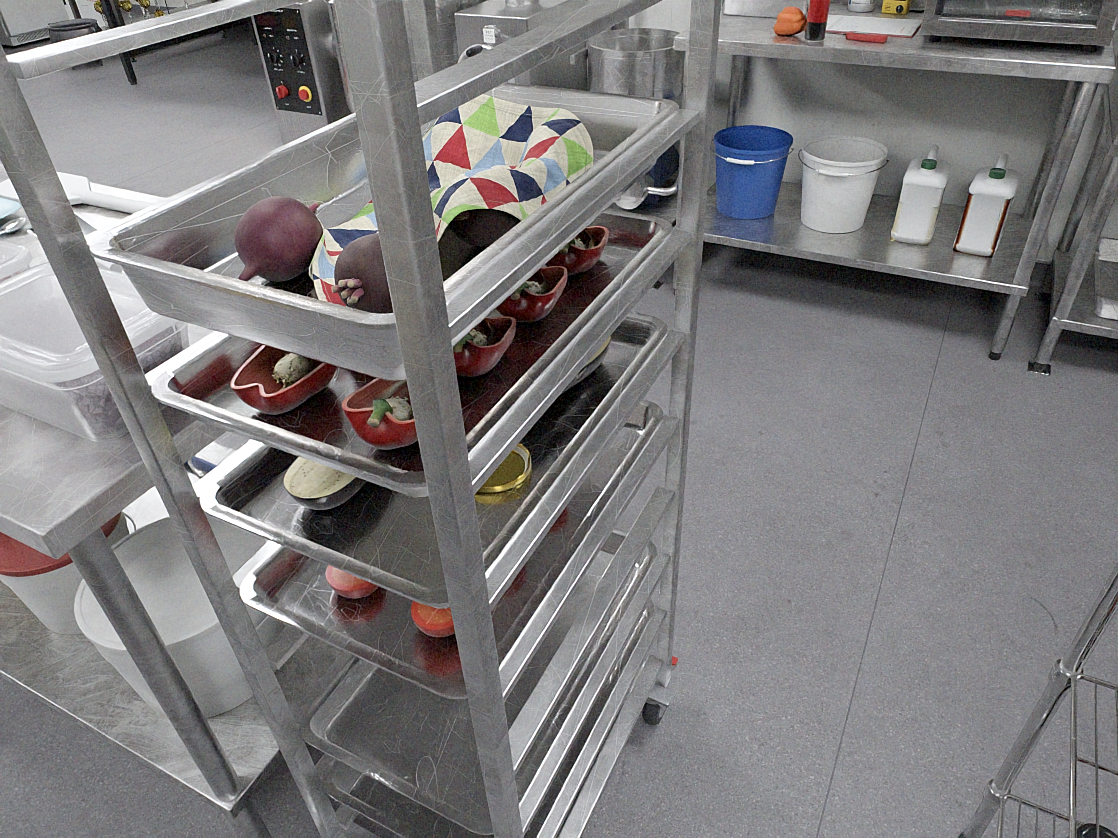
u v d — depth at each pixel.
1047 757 1.505
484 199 0.689
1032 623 1.746
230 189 0.737
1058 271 2.608
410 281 0.465
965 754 1.516
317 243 0.696
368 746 1.078
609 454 1.111
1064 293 2.333
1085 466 2.139
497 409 0.672
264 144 4.560
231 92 5.473
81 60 0.594
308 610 0.913
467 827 0.949
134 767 1.564
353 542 0.803
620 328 1.071
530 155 0.783
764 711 1.605
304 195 0.816
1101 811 1.422
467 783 1.031
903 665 1.676
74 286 0.648
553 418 0.952
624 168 0.731
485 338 0.785
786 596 1.833
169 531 1.384
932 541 1.948
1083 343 2.607
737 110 3.007
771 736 1.561
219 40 6.809
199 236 0.716
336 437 0.713
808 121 2.969
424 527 0.815
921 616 1.773
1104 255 2.641
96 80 5.890
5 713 1.673
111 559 0.919
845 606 1.803
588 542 0.932
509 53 0.518
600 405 0.904
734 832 1.419
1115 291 2.489
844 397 2.427
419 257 0.457
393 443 0.668
